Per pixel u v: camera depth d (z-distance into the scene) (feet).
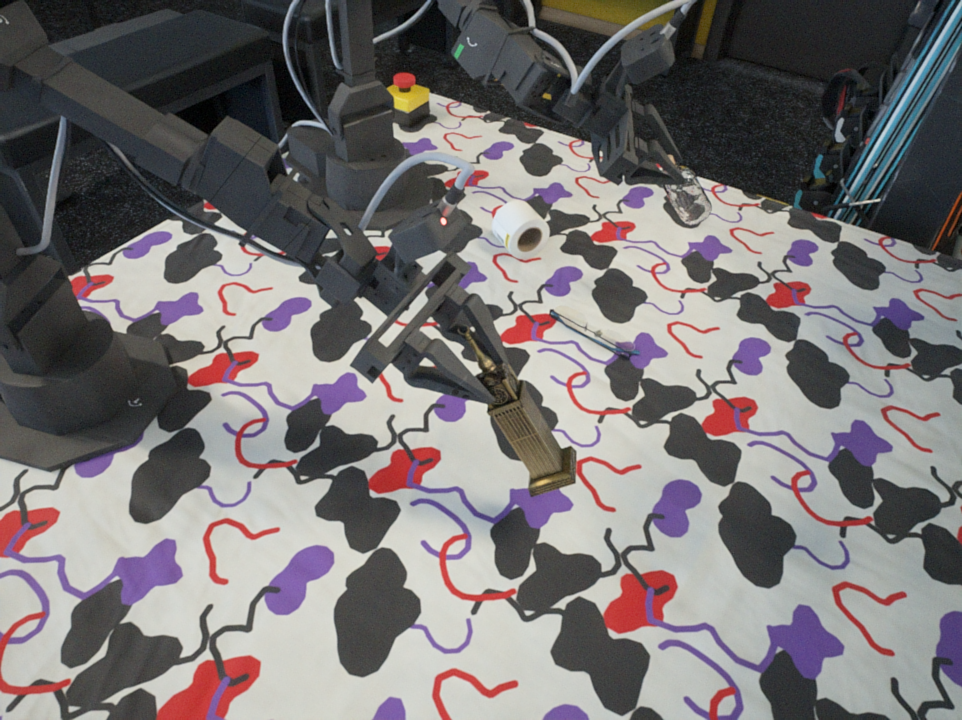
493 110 10.240
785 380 2.844
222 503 2.328
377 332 1.764
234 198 1.816
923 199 3.704
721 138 9.875
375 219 3.513
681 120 10.237
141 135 1.730
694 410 2.707
